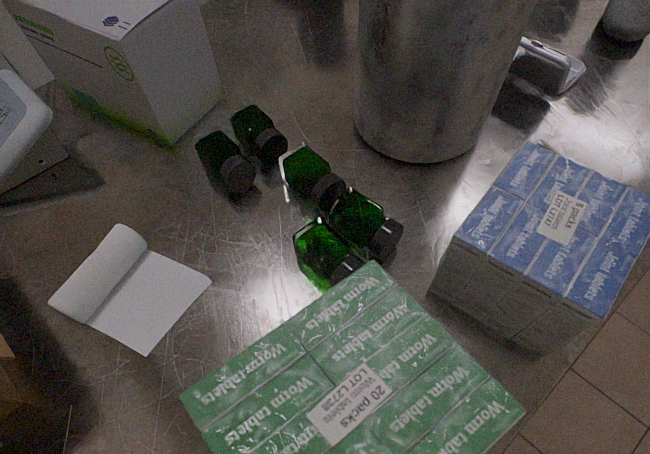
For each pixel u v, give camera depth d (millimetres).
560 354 351
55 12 388
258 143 430
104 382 352
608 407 1195
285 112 502
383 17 333
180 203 441
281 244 412
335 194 412
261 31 582
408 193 438
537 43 444
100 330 372
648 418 1177
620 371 1243
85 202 445
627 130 471
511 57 366
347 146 472
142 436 330
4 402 328
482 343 358
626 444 1147
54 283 399
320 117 496
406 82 365
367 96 413
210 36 580
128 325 375
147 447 326
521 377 343
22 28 443
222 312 379
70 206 443
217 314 378
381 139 439
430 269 394
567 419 1183
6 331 377
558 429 1171
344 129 485
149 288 392
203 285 392
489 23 312
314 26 583
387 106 399
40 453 326
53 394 348
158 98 433
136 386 349
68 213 439
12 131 420
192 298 386
